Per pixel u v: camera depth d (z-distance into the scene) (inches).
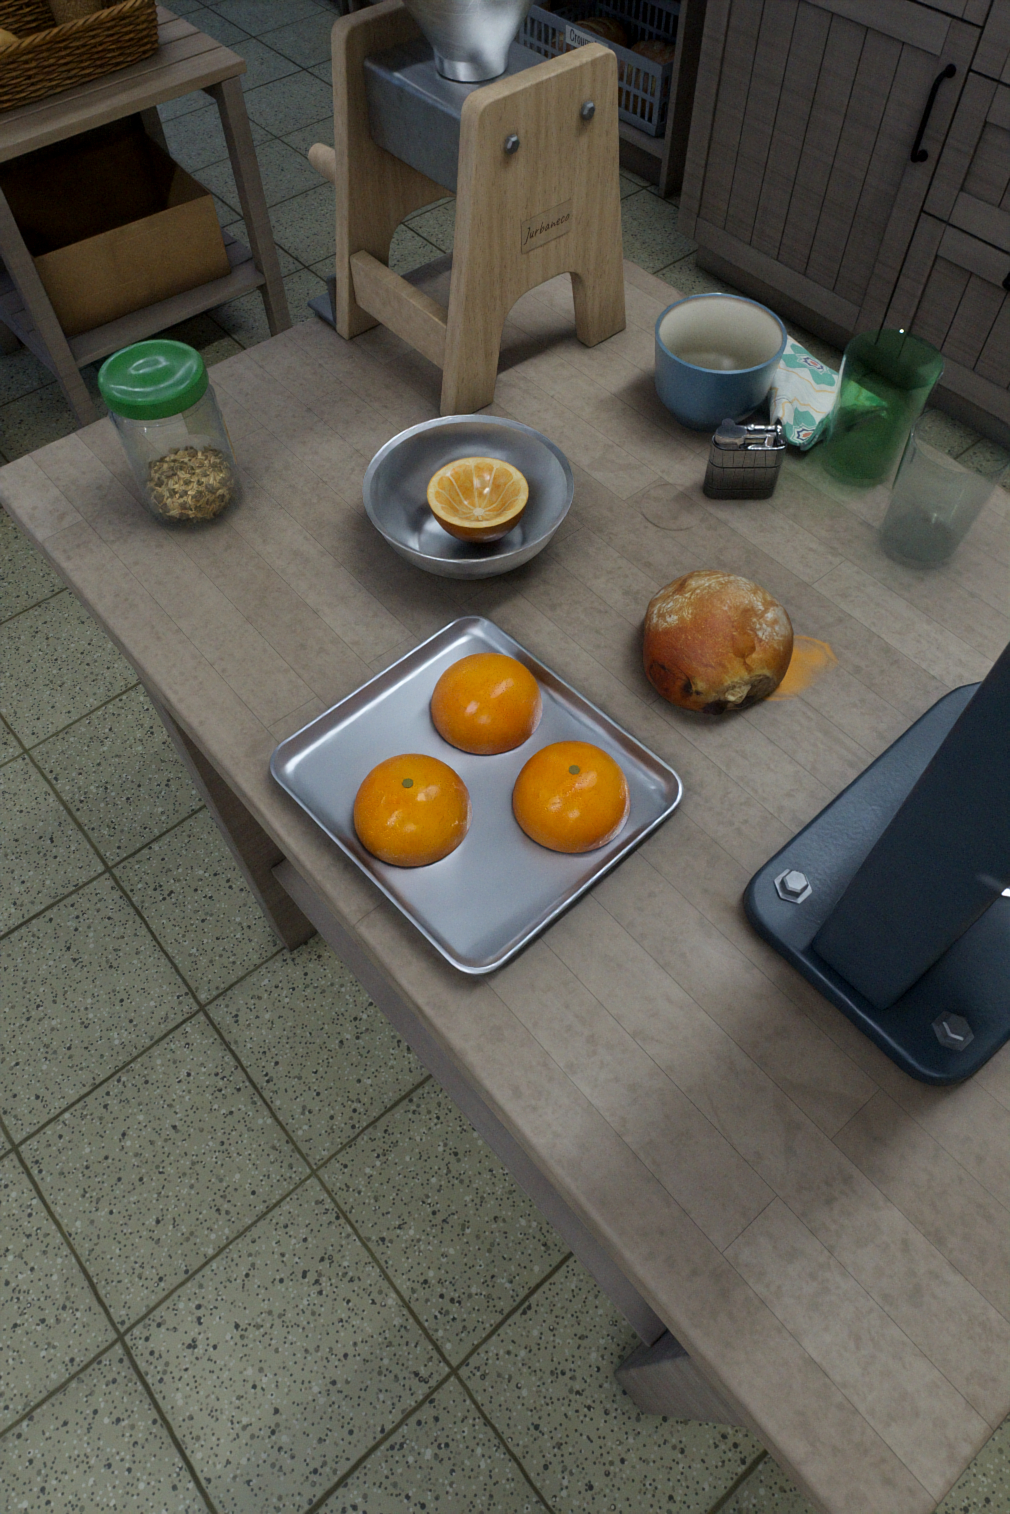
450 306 29.74
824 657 26.98
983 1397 17.88
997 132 67.87
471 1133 54.32
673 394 30.79
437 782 23.35
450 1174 53.20
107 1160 53.83
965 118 68.74
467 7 25.14
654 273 97.84
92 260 77.54
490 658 25.30
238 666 27.13
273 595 28.50
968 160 70.14
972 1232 19.33
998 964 21.51
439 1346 48.92
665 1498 45.55
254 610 28.21
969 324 77.08
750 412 31.10
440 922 22.86
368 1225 51.91
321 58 123.76
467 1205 52.36
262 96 118.63
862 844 23.13
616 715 26.07
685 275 97.58
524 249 29.39
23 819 65.39
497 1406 47.55
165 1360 48.76
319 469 31.34
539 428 32.25
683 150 102.42
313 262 99.68
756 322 31.44
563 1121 20.56
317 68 122.32
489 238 28.27
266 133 113.83
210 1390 48.06
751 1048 21.31
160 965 59.79
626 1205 19.67
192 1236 51.74
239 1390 48.05
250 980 59.21
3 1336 49.41
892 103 72.28
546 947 22.62
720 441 28.47
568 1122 20.54
